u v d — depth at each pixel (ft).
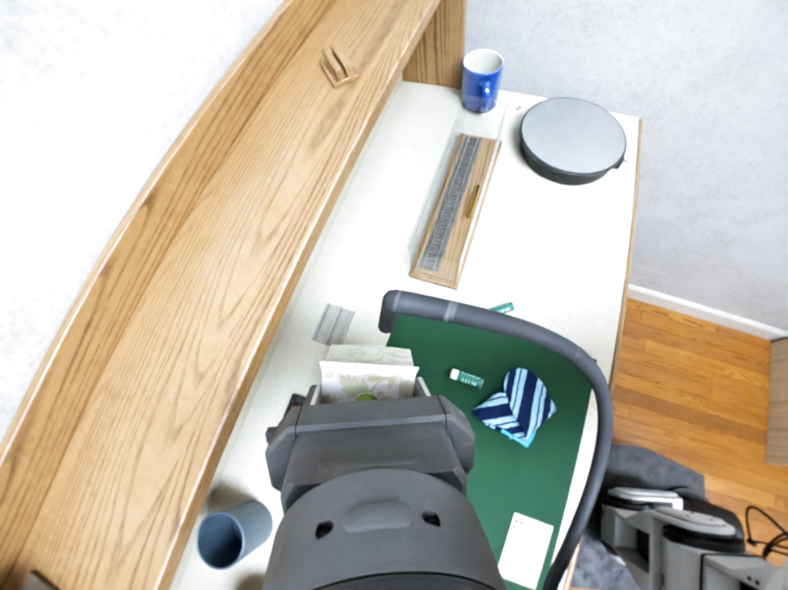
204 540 1.343
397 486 0.374
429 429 0.578
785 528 3.315
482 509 1.463
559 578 0.290
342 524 0.325
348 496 0.362
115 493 0.786
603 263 1.783
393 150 2.211
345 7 1.359
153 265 0.982
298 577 0.288
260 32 1.097
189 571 1.509
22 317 0.731
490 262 1.864
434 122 2.255
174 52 0.898
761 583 1.265
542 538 1.386
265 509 1.551
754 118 1.878
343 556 0.291
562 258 1.821
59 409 0.799
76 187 0.775
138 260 0.928
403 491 0.368
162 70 0.886
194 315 0.929
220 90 1.012
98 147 0.795
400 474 0.395
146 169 0.948
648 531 2.144
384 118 2.322
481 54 2.045
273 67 1.192
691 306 4.089
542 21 1.902
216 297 0.939
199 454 0.797
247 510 1.438
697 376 4.030
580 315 1.707
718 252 3.098
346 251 1.995
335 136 1.088
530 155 1.922
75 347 0.809
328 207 1.028
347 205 2.105
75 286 0.843
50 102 0.658
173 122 0.980
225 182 1.082
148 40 0.815
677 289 3.941
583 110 1.975
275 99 1.193
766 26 1.458
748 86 1.735
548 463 1.492
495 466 1.517
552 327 1.705
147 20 0.791
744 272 3.185
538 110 2.011
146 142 0.919
